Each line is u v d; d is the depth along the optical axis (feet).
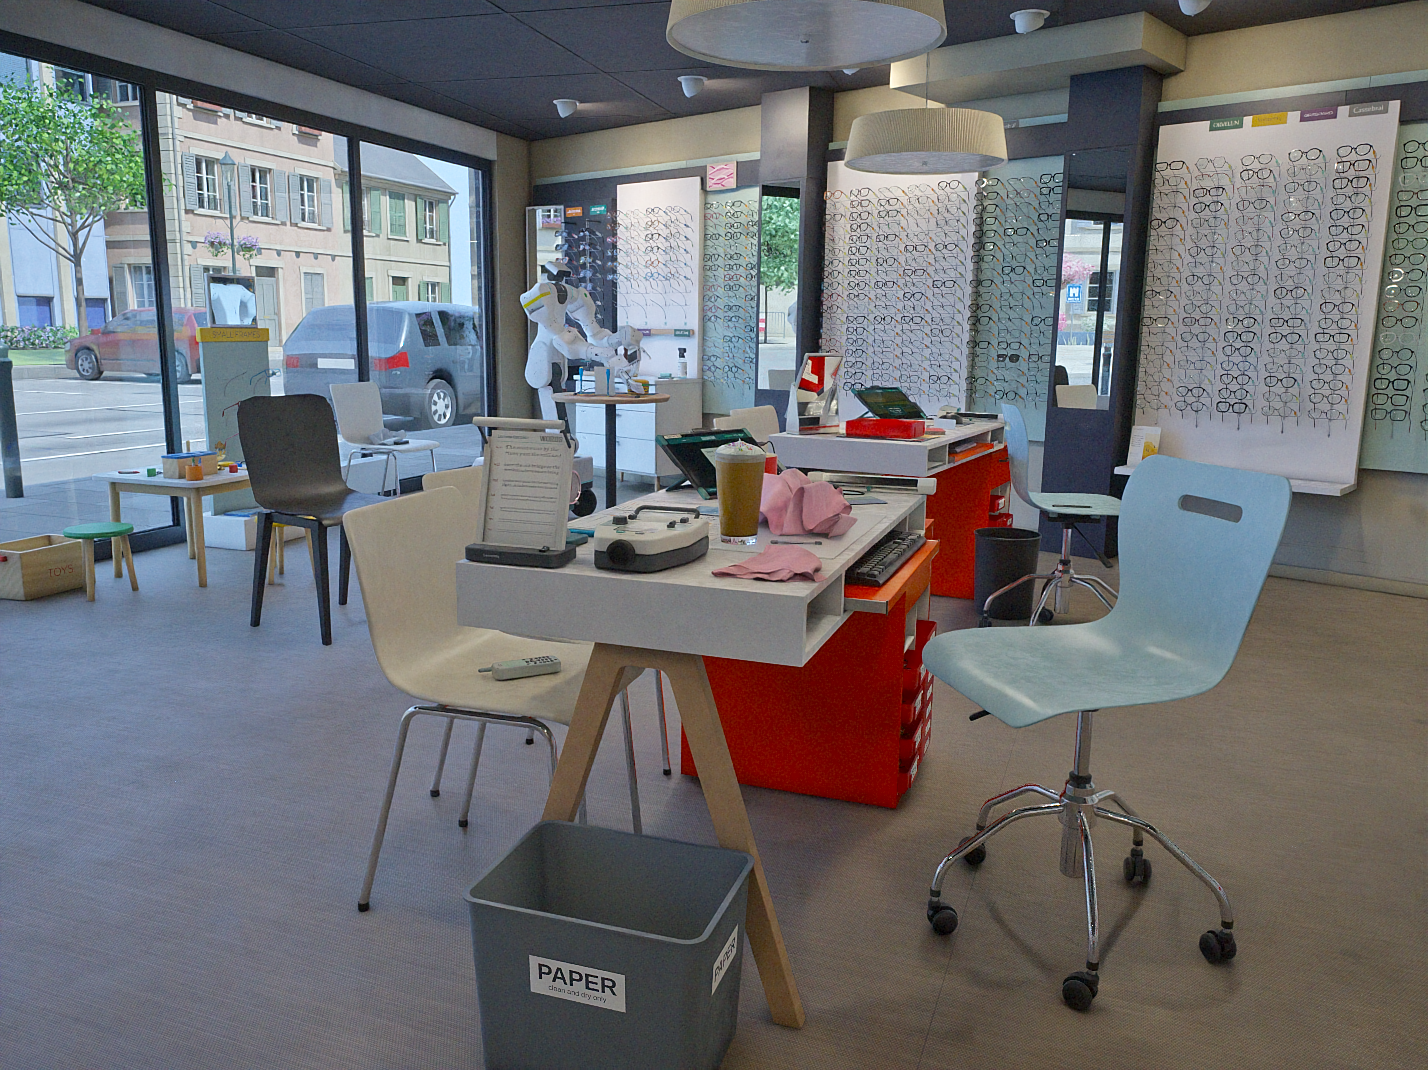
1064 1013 6.014
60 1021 5.827
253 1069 5.475
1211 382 16.740
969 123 12.478
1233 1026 5.921
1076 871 6.780
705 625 5.316
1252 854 7.881
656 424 23.378
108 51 16.218
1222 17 15.798
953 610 14.617
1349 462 15.795
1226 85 16.551
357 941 6.618
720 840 5.818
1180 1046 5.749
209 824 8.125
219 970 6.304
